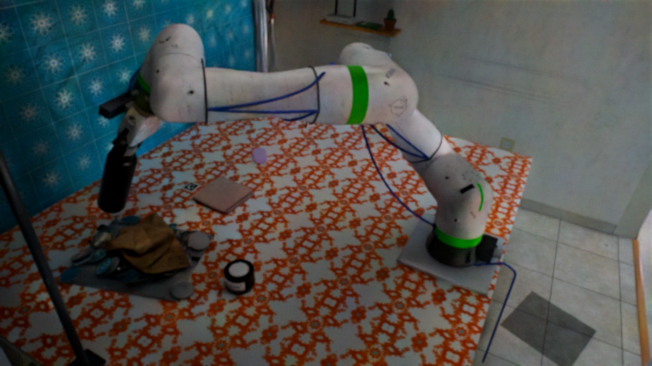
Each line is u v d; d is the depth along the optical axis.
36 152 1.332
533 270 2.541
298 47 3.265
